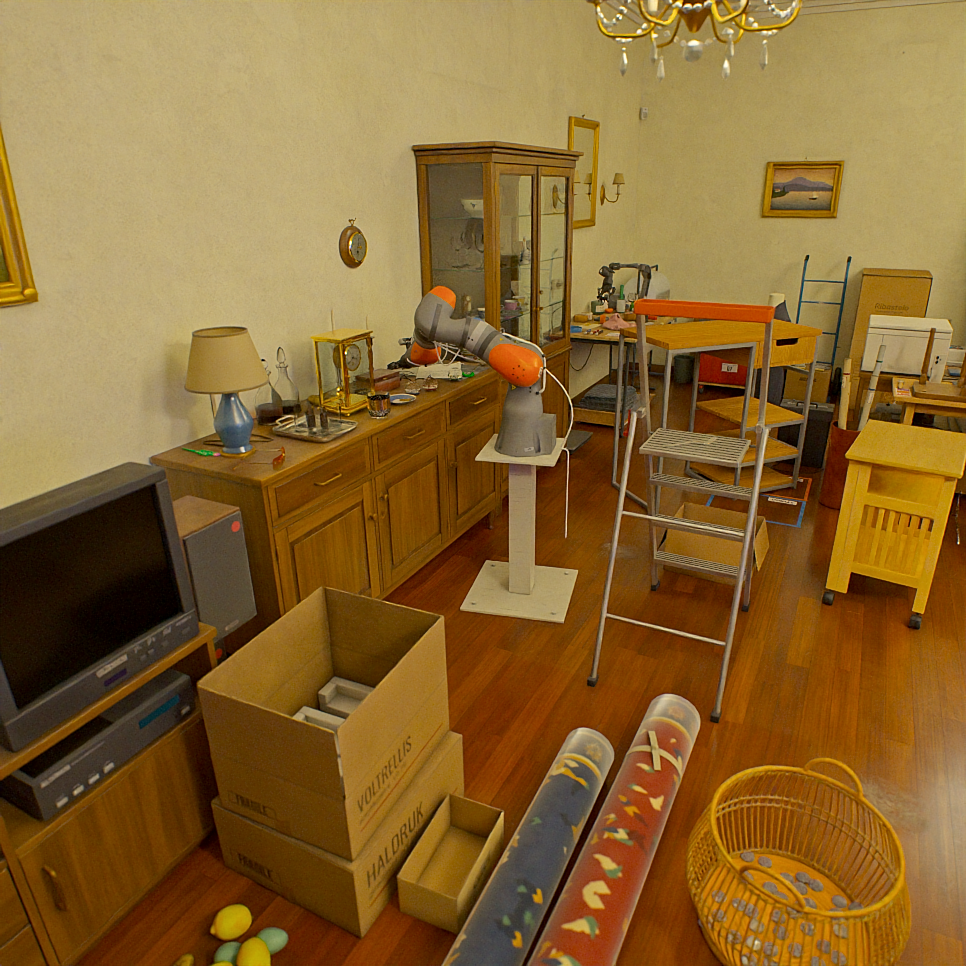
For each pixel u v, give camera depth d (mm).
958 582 3343
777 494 4350
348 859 1702
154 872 1839
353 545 2748
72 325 2133
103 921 1714
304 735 1599
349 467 2637
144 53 2186
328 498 2563
